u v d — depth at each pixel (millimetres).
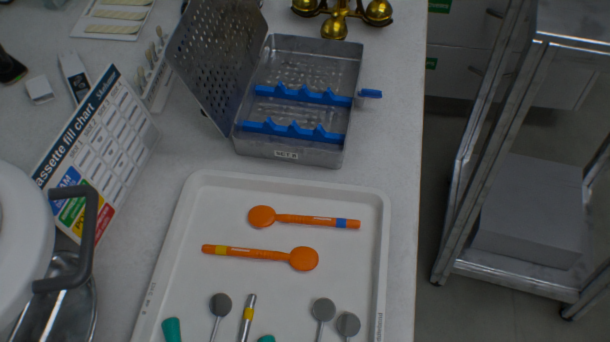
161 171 660
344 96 712
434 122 1864
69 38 818
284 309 545
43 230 342
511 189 1388
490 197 1375
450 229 1288
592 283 1264
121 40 809
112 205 613
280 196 628
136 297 560
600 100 1907
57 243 602
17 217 337
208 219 612
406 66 762
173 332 518
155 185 647
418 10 838
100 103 590
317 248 586
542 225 1321
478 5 1458
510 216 1339
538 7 805
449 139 1816
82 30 822
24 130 706
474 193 1111
